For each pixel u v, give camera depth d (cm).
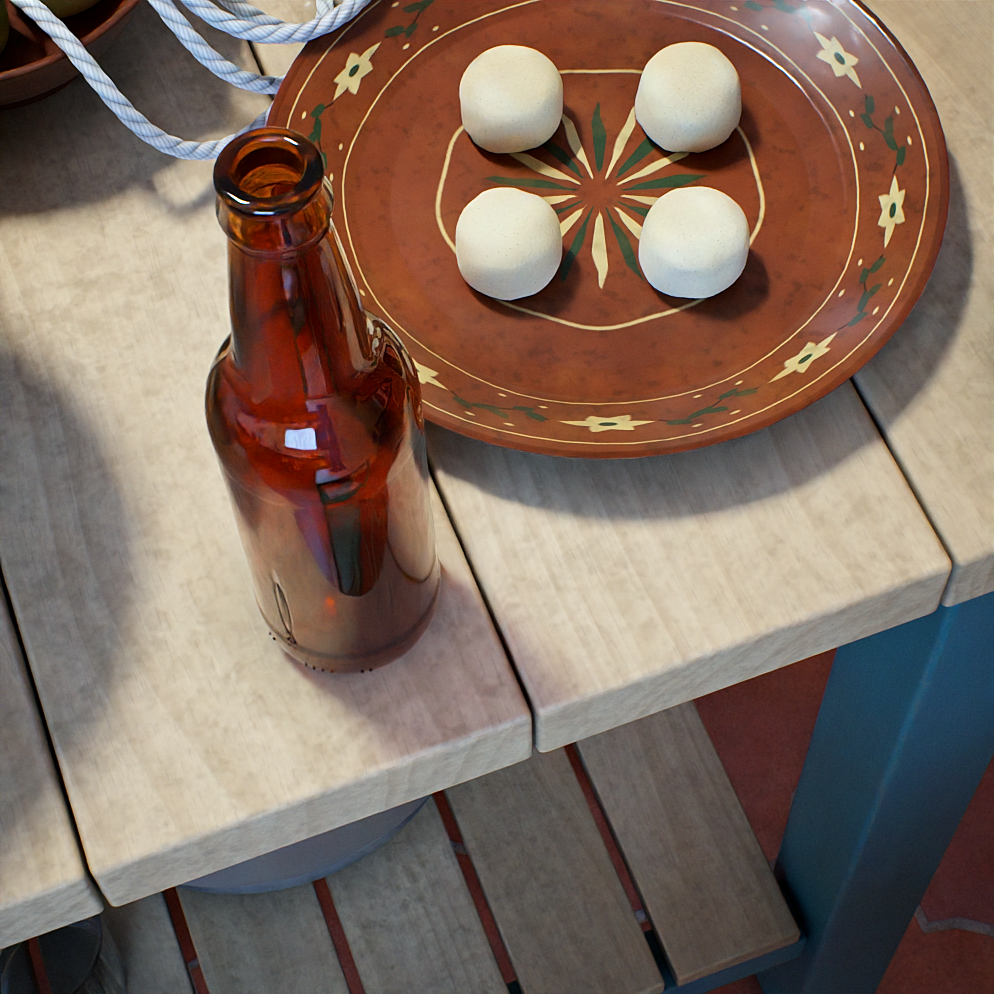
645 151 76.1
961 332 72.9
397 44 78.2
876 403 71.7
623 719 69.4
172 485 71.3
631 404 70.3
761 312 72.4
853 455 70.7
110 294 75.4
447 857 128.1
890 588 68.2
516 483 70.7
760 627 67.7
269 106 78.6
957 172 76.3
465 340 72.3
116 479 71.5
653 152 76.1
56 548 70.3
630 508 70.1
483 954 125.0
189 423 72.5
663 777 130.0
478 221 71.4
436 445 71.6
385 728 66.5
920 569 68.4
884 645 93.5
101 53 76.8
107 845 65.0
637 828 128.4
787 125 76.4
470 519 70.1
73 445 72.3
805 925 126.4
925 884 120.4
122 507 71.0
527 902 126.4
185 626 68.6
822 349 70.3
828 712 105.9
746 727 155.8
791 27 77.6
